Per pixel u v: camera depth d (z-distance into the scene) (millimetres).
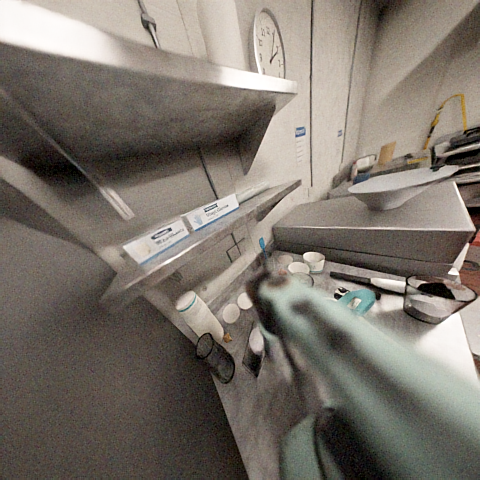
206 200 565
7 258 178
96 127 248
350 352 54
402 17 1579
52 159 286
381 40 1704
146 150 379
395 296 463
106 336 224
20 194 277
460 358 325
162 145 386
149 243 298
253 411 354
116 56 176
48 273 209
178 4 417
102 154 325
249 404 367
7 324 140
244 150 617
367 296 457
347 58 1311
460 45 1464
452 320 378
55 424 127
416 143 1858
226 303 699
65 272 236
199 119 341
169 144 396
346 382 54
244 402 373
